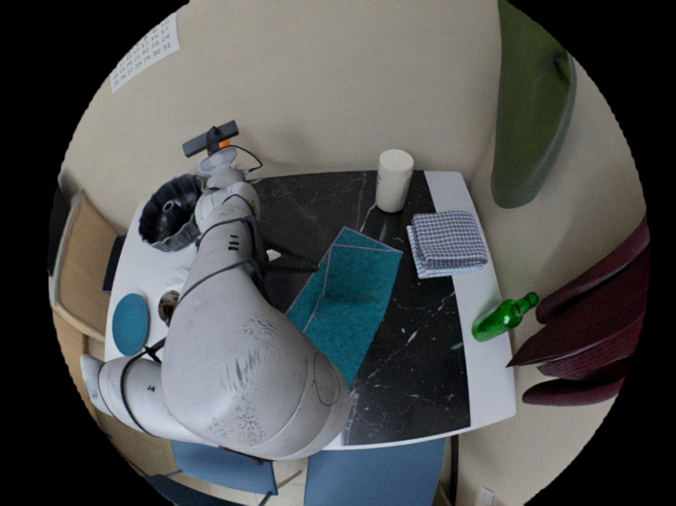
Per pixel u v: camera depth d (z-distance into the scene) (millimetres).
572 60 152
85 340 1141
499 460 554
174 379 95
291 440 109
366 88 571
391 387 514
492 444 636
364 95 591
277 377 102
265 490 568
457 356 539
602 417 168
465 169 832
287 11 353
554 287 471
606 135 217
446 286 618
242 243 214
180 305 143
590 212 333
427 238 611
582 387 219
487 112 610
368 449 658
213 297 129
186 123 585
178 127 589
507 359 528
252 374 94
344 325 572
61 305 465
